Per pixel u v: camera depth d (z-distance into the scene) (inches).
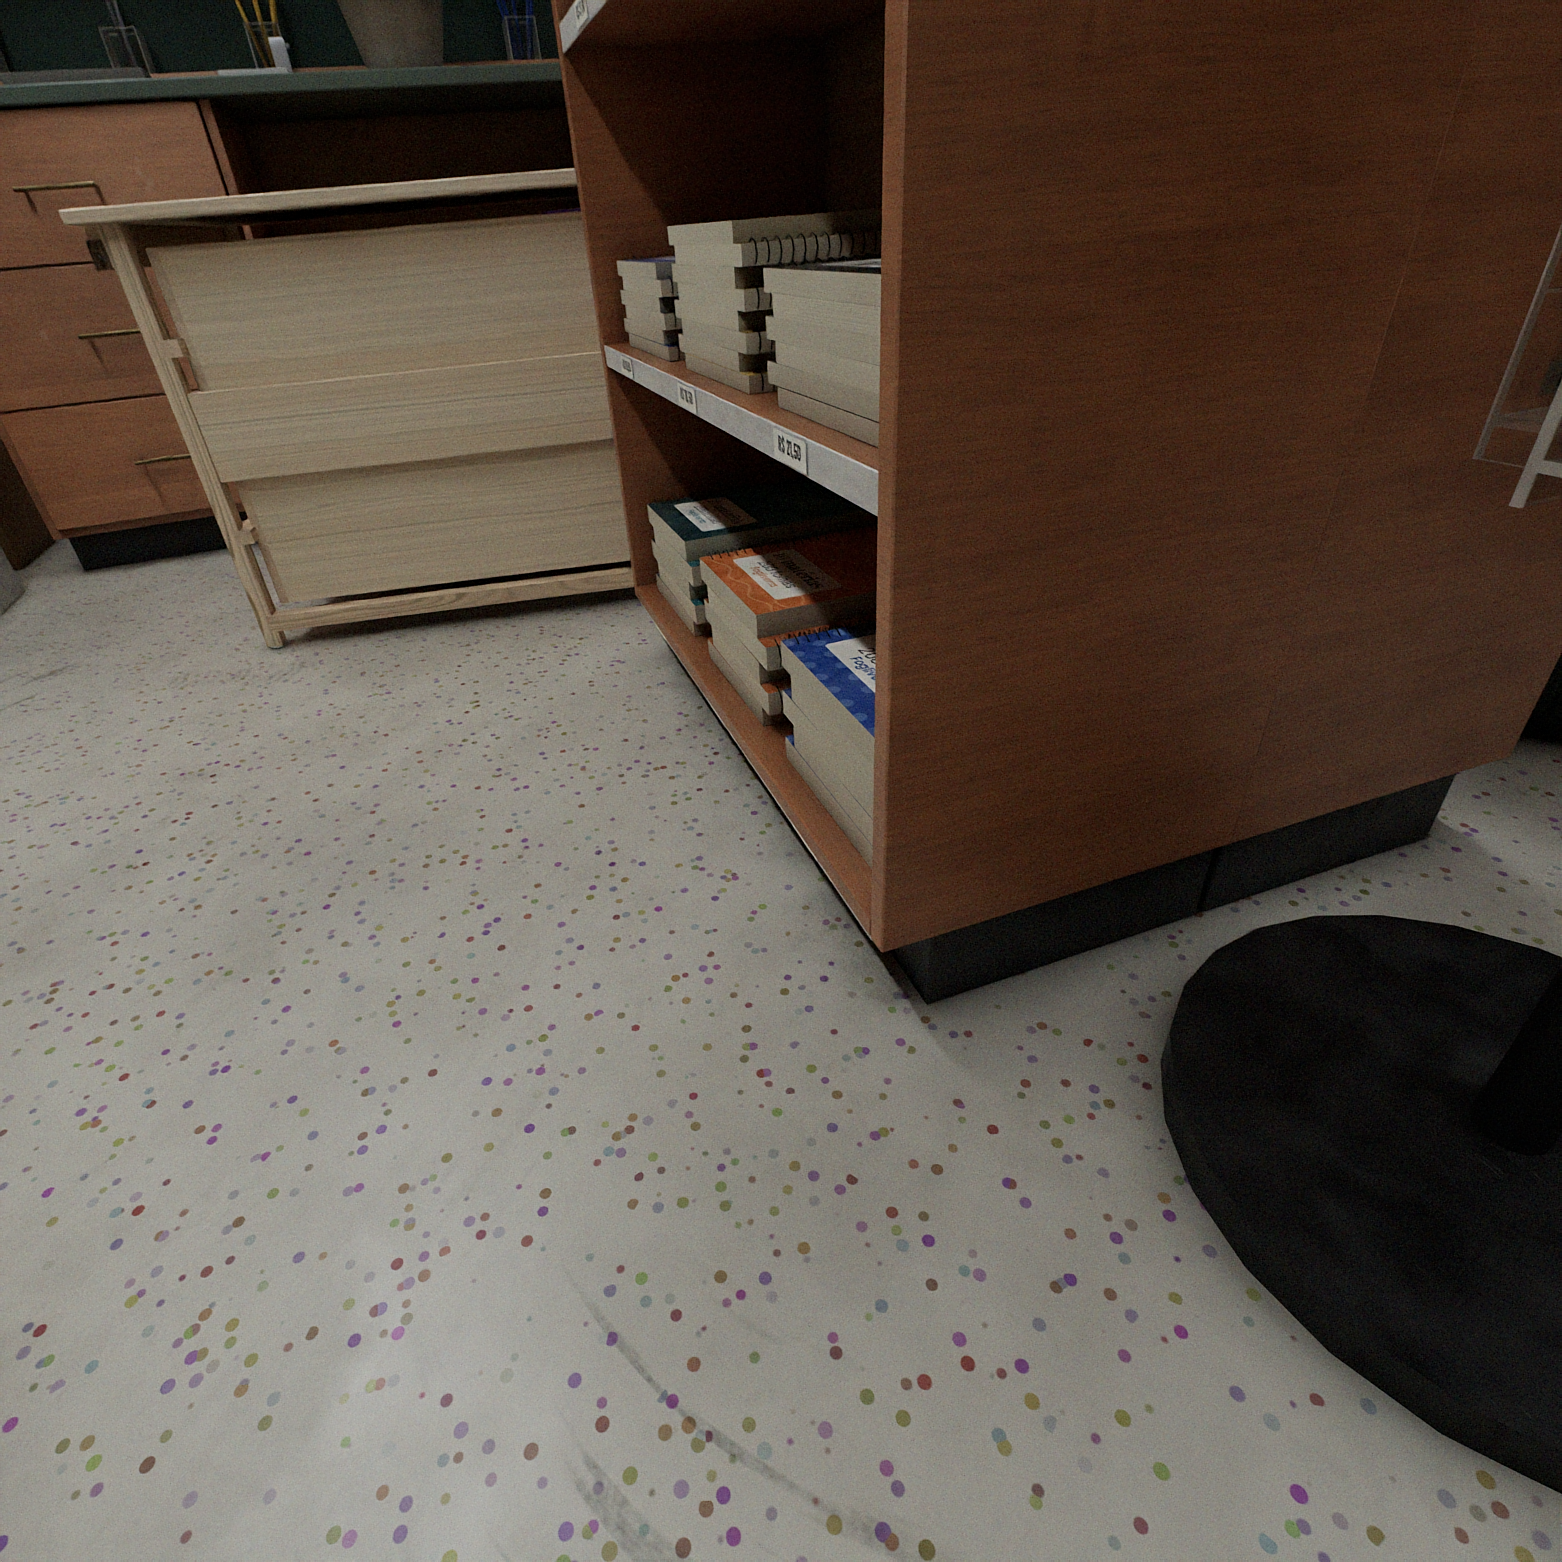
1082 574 21.58
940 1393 19.56
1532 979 26.48
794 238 27.55
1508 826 34.71
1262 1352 19.78
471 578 60.05
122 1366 21.25
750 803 39.90
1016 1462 18.38
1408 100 18.05
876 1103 26.09
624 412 47.23
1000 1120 25.29
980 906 26.81
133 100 63.01
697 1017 29.42
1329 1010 26.04
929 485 18.97
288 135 79.02
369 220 84.06
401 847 38.93
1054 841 26.40
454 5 78.59
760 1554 17.41
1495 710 30.71
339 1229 23.86
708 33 38.01
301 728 49.44
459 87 69.13
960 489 19.26
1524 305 21.83
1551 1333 18.49
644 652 54.77
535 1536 17.90
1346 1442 18.27
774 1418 19.38
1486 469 24.38
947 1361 20.09
